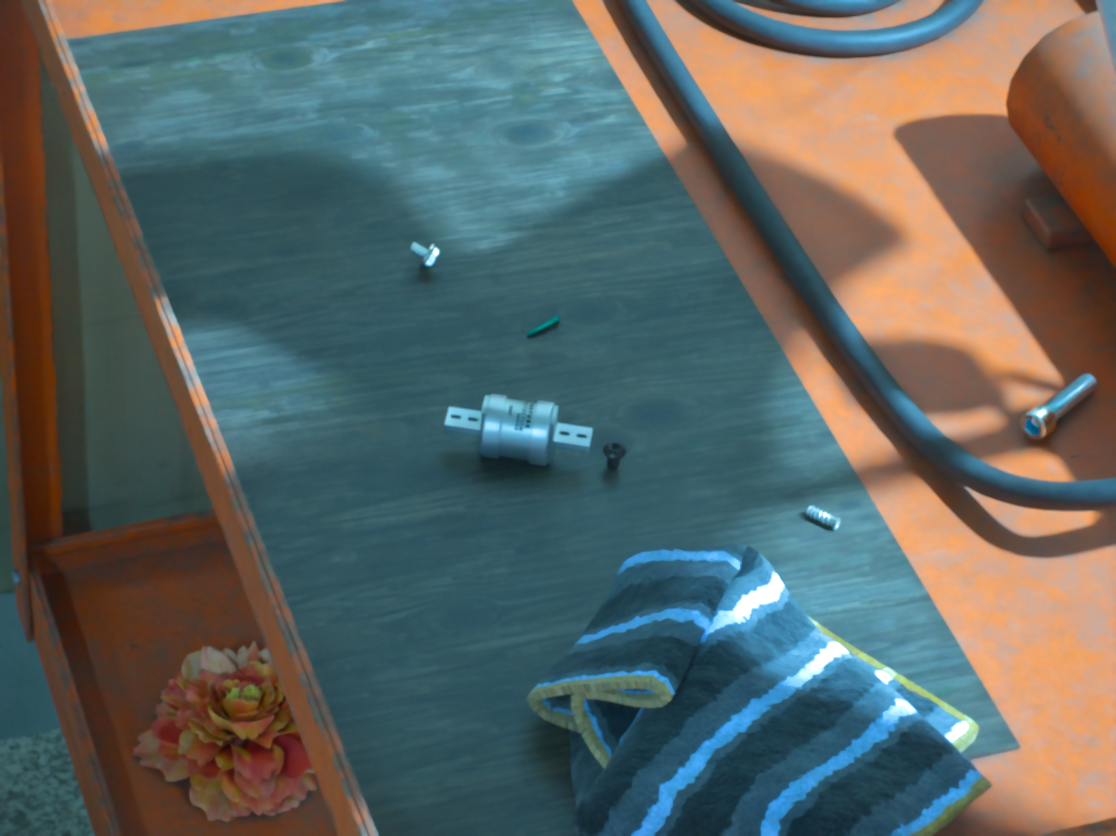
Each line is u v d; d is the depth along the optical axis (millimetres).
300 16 1668
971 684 1333
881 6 1709
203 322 1475
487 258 1526
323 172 1568
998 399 1478
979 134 1636
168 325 1429
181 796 1975
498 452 1406
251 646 2005
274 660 1315
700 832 1227
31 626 2103
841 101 1650
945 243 1565
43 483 2063
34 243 1928
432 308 1495
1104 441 1461
